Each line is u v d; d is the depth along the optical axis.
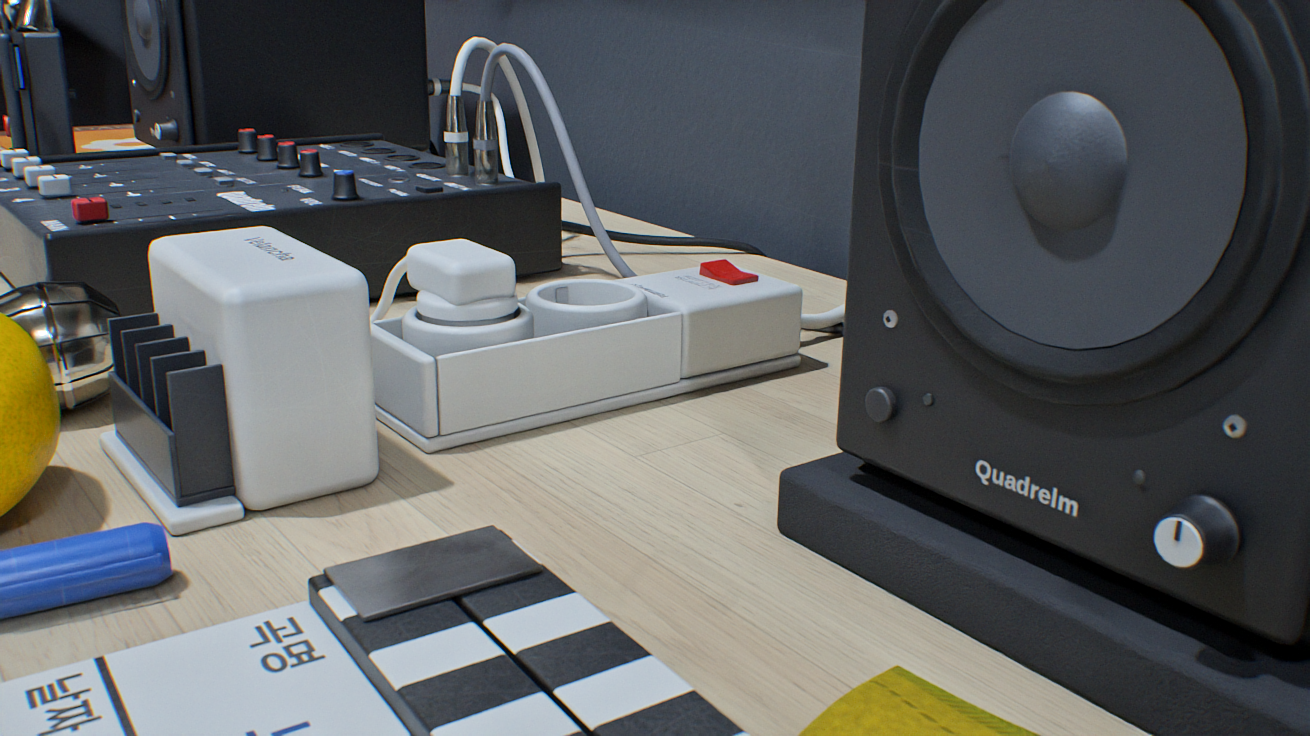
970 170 0.306
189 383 0.371
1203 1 0.248
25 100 0.763
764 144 0.802
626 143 0.927
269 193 0.647
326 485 0.398
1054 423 0.300
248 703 0.280
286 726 0.272
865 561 0.351
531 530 0.381
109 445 0.427
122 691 0.284
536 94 1.019
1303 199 0.239
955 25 0.300
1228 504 0.266
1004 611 0.313
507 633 0.298
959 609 0.325
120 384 0.414
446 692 0.273
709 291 0.516
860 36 0.718
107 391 0.469
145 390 0.398
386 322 0.473
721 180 0.844
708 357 0.507
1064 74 0.280
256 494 0.384
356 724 0.273
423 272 0.457
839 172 0.751
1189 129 0.257
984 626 0.319
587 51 0.948
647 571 0.357
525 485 0.414
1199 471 0.270
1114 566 0.293
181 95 0.839
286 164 0.722
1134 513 0.286
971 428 0.321
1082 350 0.288
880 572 0.347
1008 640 0.313
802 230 0.787
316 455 0.393
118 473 0.417
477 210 0.648
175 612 0.330
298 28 0.868
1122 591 0.305
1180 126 0.259
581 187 0.625
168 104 0.866
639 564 0.361
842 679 0.304
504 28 1.042
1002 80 0.293
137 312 0.557
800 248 0.791
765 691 0.299
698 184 0.865
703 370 0.507
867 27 0.326
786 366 0.536
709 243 0.749
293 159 0.723
